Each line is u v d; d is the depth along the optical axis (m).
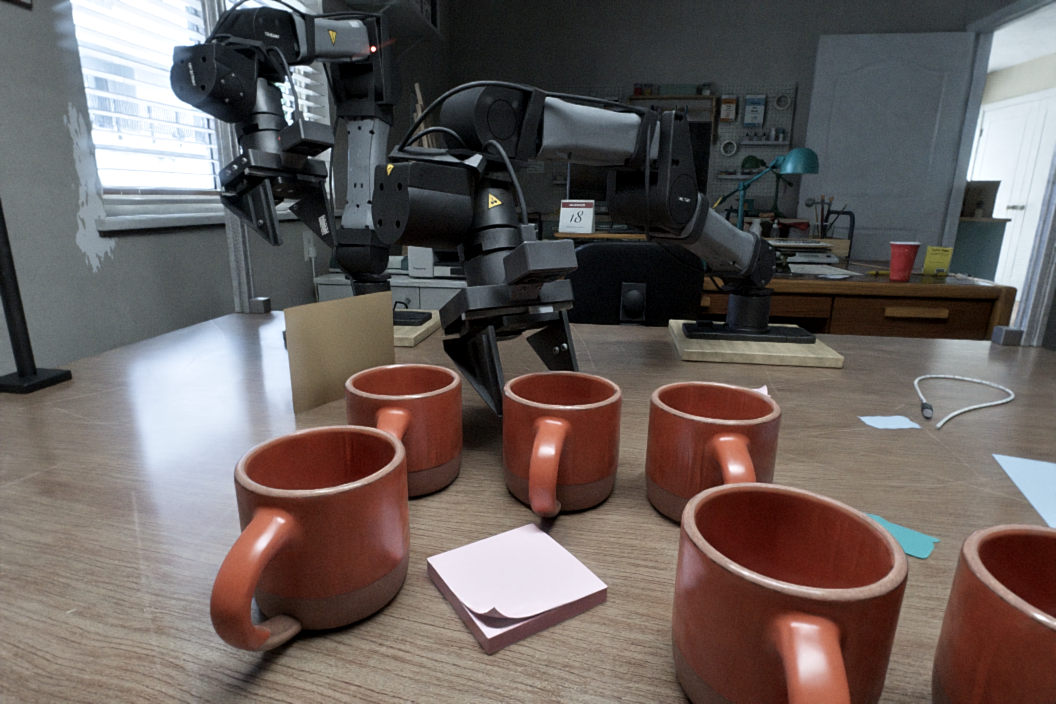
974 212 4.025
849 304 1.699
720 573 0.224
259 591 0.294
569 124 0.527
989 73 6.476
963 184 3.854
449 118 0.490
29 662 0.275
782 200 4.160
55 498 0.425
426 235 0.456
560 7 4.030
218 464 0.484
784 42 3.904
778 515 0.285
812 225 4.035
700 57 3.995
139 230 1.416
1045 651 0.192
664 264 1.564
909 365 0.804
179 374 0.727
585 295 1.655
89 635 0.293
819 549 0.277
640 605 0.321
